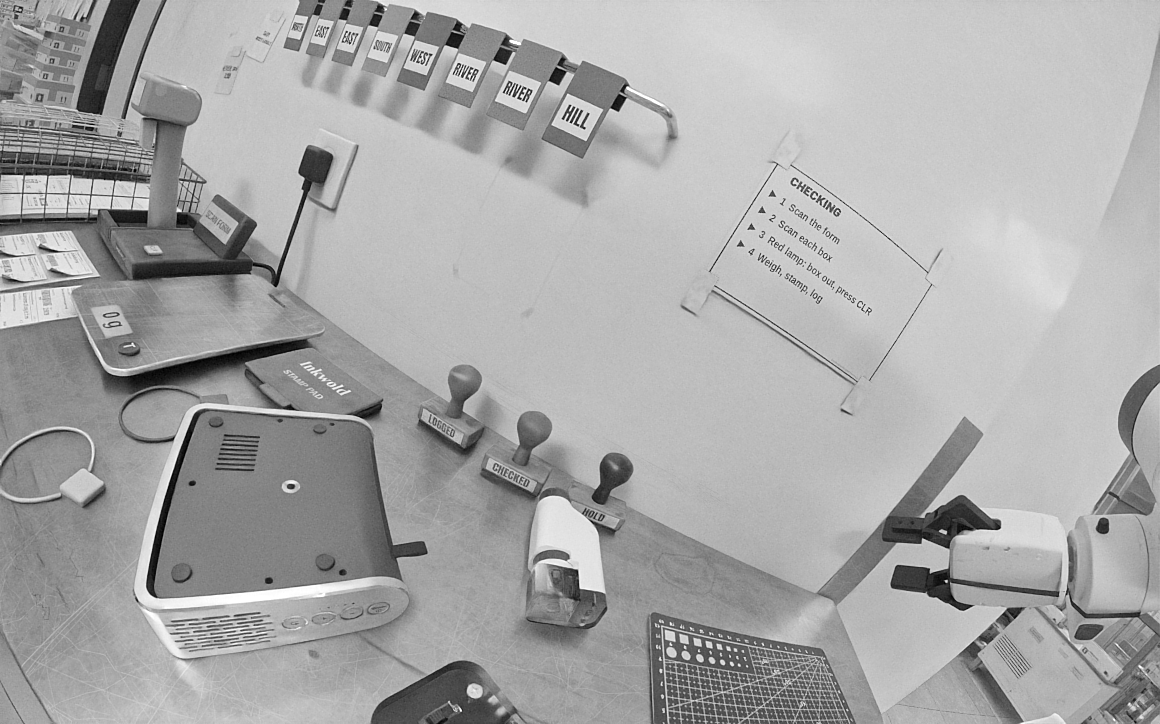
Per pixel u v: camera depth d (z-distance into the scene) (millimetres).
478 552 224
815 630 354
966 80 246
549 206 298
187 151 218
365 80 238
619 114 272
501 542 244
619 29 243
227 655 72
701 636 267
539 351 340
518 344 338
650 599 281
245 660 77
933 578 314
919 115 264
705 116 273
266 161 253
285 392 192
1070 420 540
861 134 274
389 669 125
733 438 368
